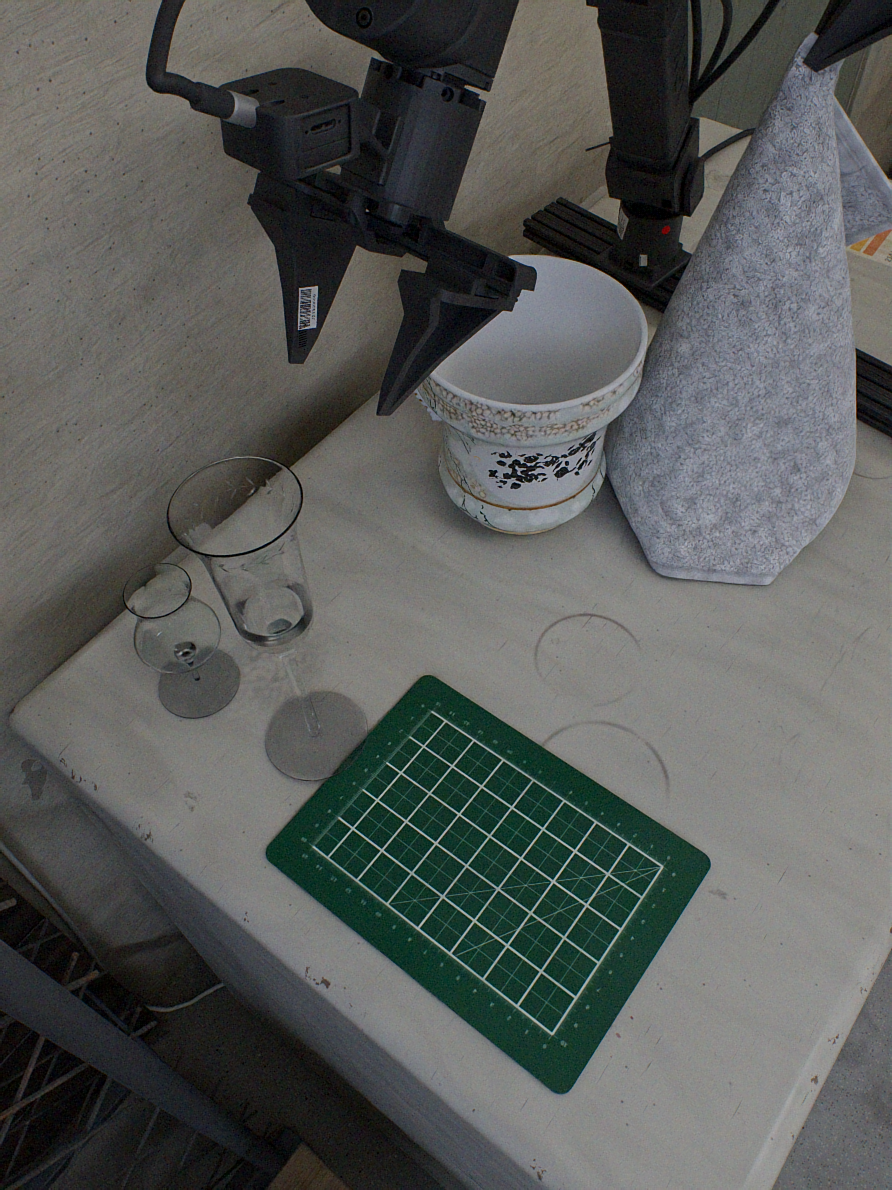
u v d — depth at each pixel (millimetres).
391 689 721
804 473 755
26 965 532
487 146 1046
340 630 753
